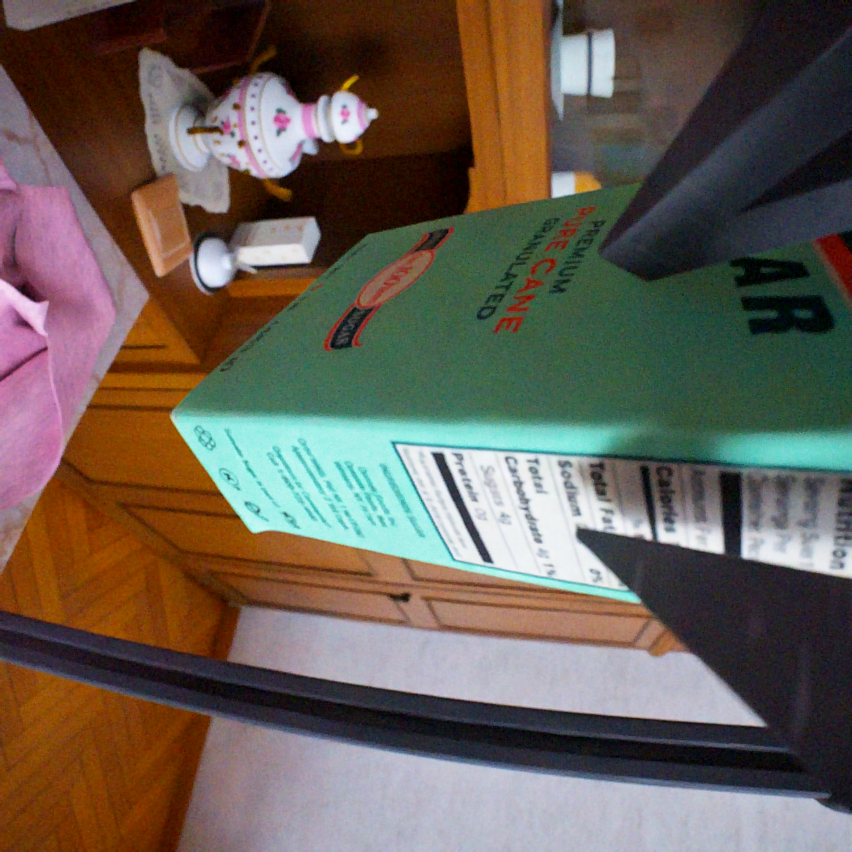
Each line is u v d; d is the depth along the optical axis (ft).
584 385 0.249
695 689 5.284
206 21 2.303
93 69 1.724
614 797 4.906
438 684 5.764
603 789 4.961
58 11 1.358
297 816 5.253
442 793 5.183
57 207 1.090
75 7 1.348
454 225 0.480
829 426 0.182
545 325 0.292
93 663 0.729
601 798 4.922
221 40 2.228
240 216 2.737
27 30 1.461
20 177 1.015
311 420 0.324
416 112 2.805
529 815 4.951
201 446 0.408
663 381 0.231
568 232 0.367
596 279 0.306
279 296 2.653
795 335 0.218
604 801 4.903
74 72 1.649
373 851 4.985
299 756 5.573
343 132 2.074
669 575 0.171
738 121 0.176
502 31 1.535
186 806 5.392
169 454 3.242
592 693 5.453
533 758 0.576
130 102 1.915
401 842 4.995
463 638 5.983
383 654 6.029
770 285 0.247
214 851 5.165
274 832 5.197
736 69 0.180
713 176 0.198
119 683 0.693
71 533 4.264
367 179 2.951
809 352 0.209
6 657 0.737
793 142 0.176
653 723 0.574
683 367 0.232
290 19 2.473
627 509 0.246
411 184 2.857
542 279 0.328
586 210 0.392
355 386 0.327
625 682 5.451
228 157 2.151
